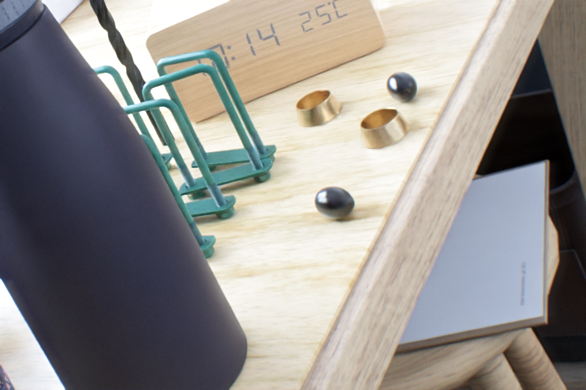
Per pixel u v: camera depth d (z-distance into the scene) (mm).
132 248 588
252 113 894
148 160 606
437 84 806
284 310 662
